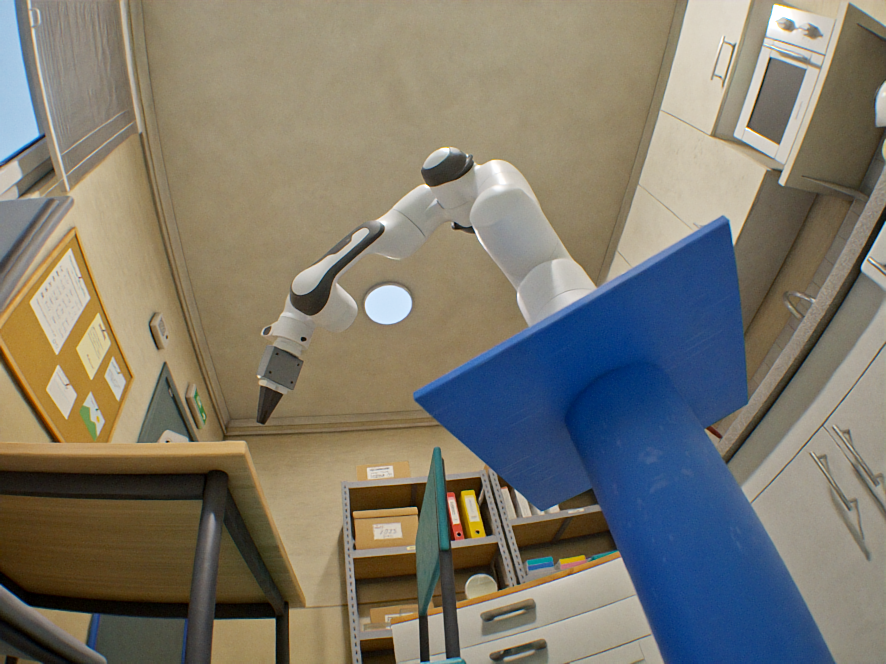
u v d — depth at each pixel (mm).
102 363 1508
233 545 765
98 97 1290
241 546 698
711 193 1556
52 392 1173
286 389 1052
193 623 448
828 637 800
